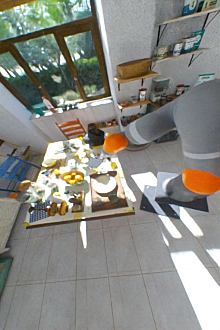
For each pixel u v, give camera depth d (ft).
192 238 3.726
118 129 7.866
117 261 3.662
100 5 2.922
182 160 5.861
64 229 4.592
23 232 4.790
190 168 1.460
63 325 2.994
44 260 4.013
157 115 1.229
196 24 3.763
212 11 3.206
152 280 3.258
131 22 3.159
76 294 3.328
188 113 0.828
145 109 6.613
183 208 4.363
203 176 1.379
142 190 5.138
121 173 3.239
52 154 4.388
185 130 0.946
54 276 3.680
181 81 5.399
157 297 3.038
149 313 2.889
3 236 4.324
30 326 3.076
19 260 4.141
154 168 5.826
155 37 3.926
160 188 2.778
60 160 4.065
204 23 3.754
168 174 2.998
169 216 4.232
